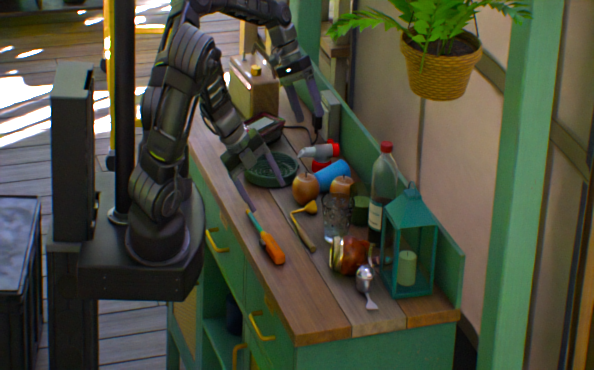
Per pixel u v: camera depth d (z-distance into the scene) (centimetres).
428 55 311.7
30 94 670.0
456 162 407.8
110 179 374.2
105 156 620.2
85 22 750.0
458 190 408.2
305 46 474.1
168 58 318.5
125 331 505.7
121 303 521.0
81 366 360.1
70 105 335.9
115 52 340.5
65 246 347.5
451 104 407.8
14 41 723.0
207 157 417.8
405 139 442.8
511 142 333.6
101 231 350.9
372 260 372.0
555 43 324.9
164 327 509.3
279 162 409.9
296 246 376.6
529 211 339.6
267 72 437.6
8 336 442.4
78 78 344.2
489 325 352.8
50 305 353.4
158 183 326.7
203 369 438.7
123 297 340.2
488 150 388.9
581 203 339.5
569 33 340.9
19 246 461.6
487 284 352.1
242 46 677.0
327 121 422.0
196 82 318.9
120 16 336.2
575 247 343.6
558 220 353.2
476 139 394.7
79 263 337.5
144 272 338.0
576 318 351.5
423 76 315.6
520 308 349.3
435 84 315.5
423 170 432.0
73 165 341.5
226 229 396.7
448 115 410.3
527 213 339.6
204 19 763.0
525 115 329.2
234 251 390.8
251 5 398.8
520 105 328.2
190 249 345.9
